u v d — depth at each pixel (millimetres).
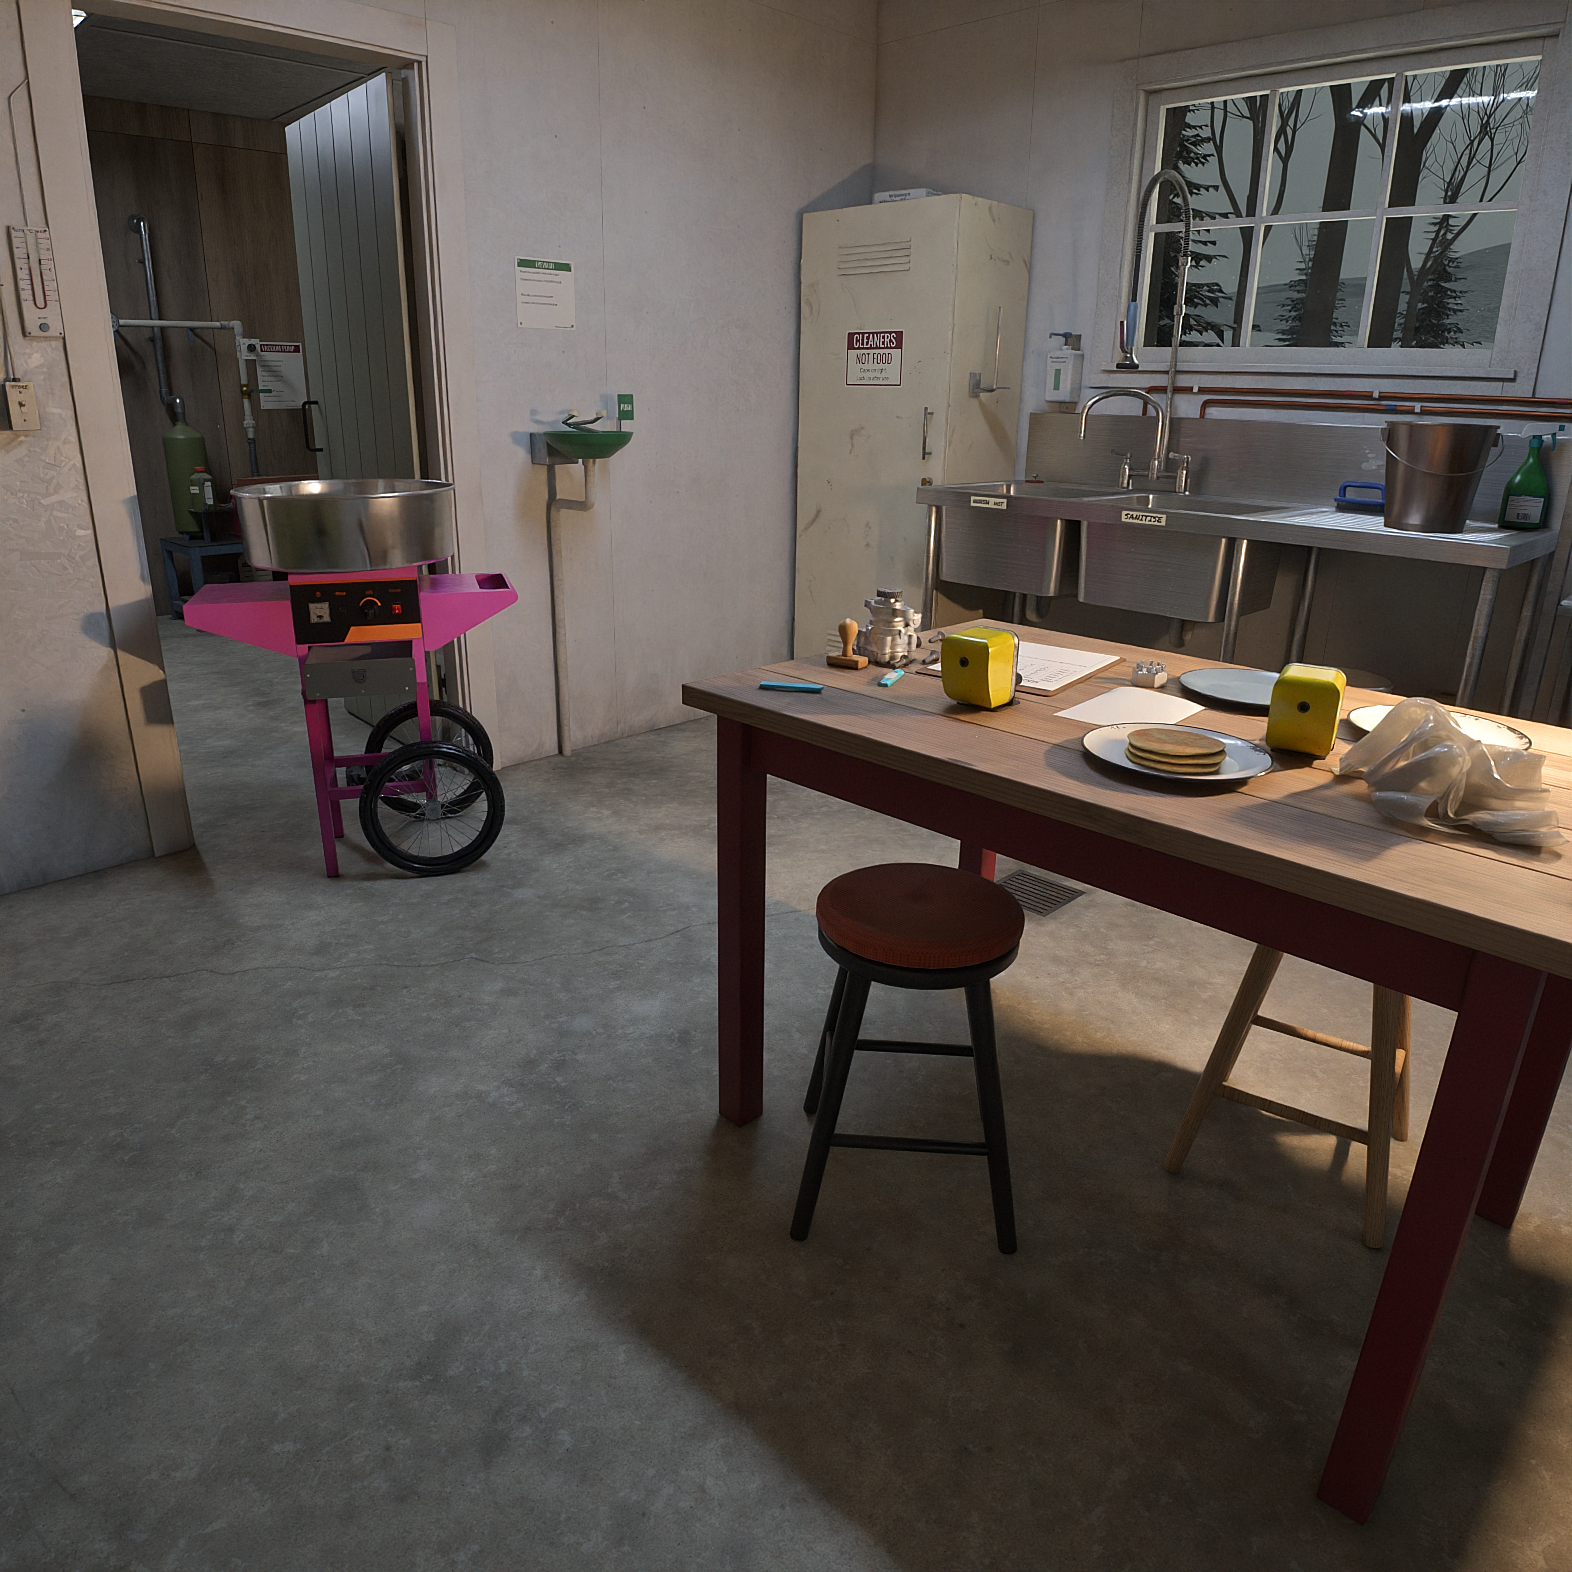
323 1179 1687
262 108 5408
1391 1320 1087
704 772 3561
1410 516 2636
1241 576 2853
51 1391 1294
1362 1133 1574
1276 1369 1369
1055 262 3652
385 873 2778
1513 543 2411
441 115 2879
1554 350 2726
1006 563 3373
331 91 5126
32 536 2470
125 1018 2105
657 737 3914
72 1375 1319
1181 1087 1958
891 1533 1163
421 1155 1750
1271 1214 1644
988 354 3667
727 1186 1698
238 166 5608
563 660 3588
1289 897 1087
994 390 3598
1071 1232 1609
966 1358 1390
